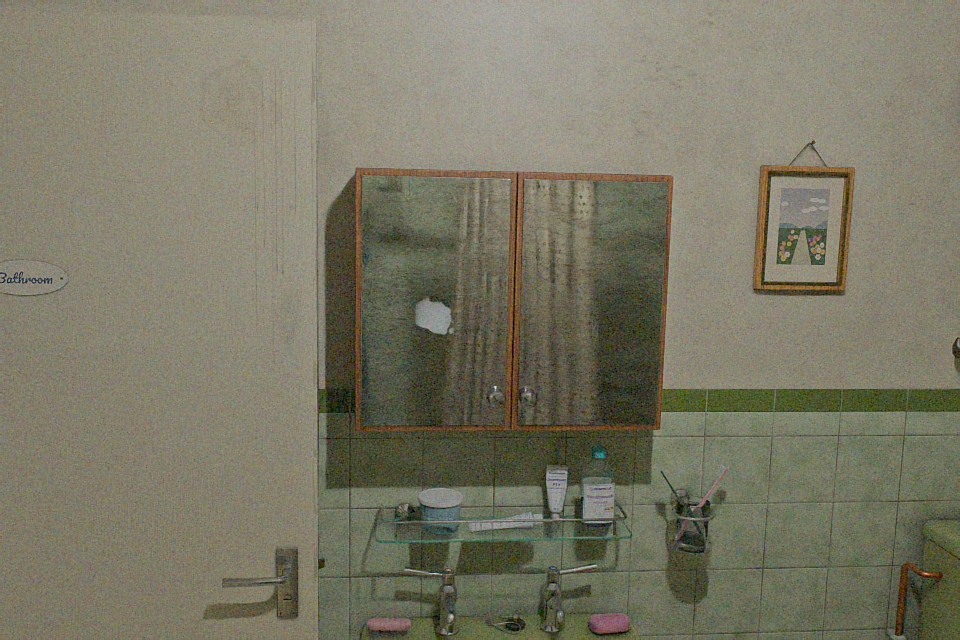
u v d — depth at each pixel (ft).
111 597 5.531
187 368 5.376
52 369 5.298
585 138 5.925
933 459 6.485
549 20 5.793
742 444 6.323
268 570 5.605
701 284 6.146
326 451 6.035
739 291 6.180
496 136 5.865
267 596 5.628
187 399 5.402
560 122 5.893
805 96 6.030
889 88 6.079
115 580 5.518
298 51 5.178
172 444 5.432
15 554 5.434
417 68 5.754
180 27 5.096
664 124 5.963
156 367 5.357
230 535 5.549
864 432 6.402
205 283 5.315
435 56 5.754
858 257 6.230
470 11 5.736
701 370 6.235
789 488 6.407
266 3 5.607
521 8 5.764
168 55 5.112
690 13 5.875
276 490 5.537
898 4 6.003
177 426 5.420
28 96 5.069
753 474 6.364
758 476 6.370
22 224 5.165
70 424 5.355
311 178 5.288
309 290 5.381
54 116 5.098
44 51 5.044
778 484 6.394
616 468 6.256
